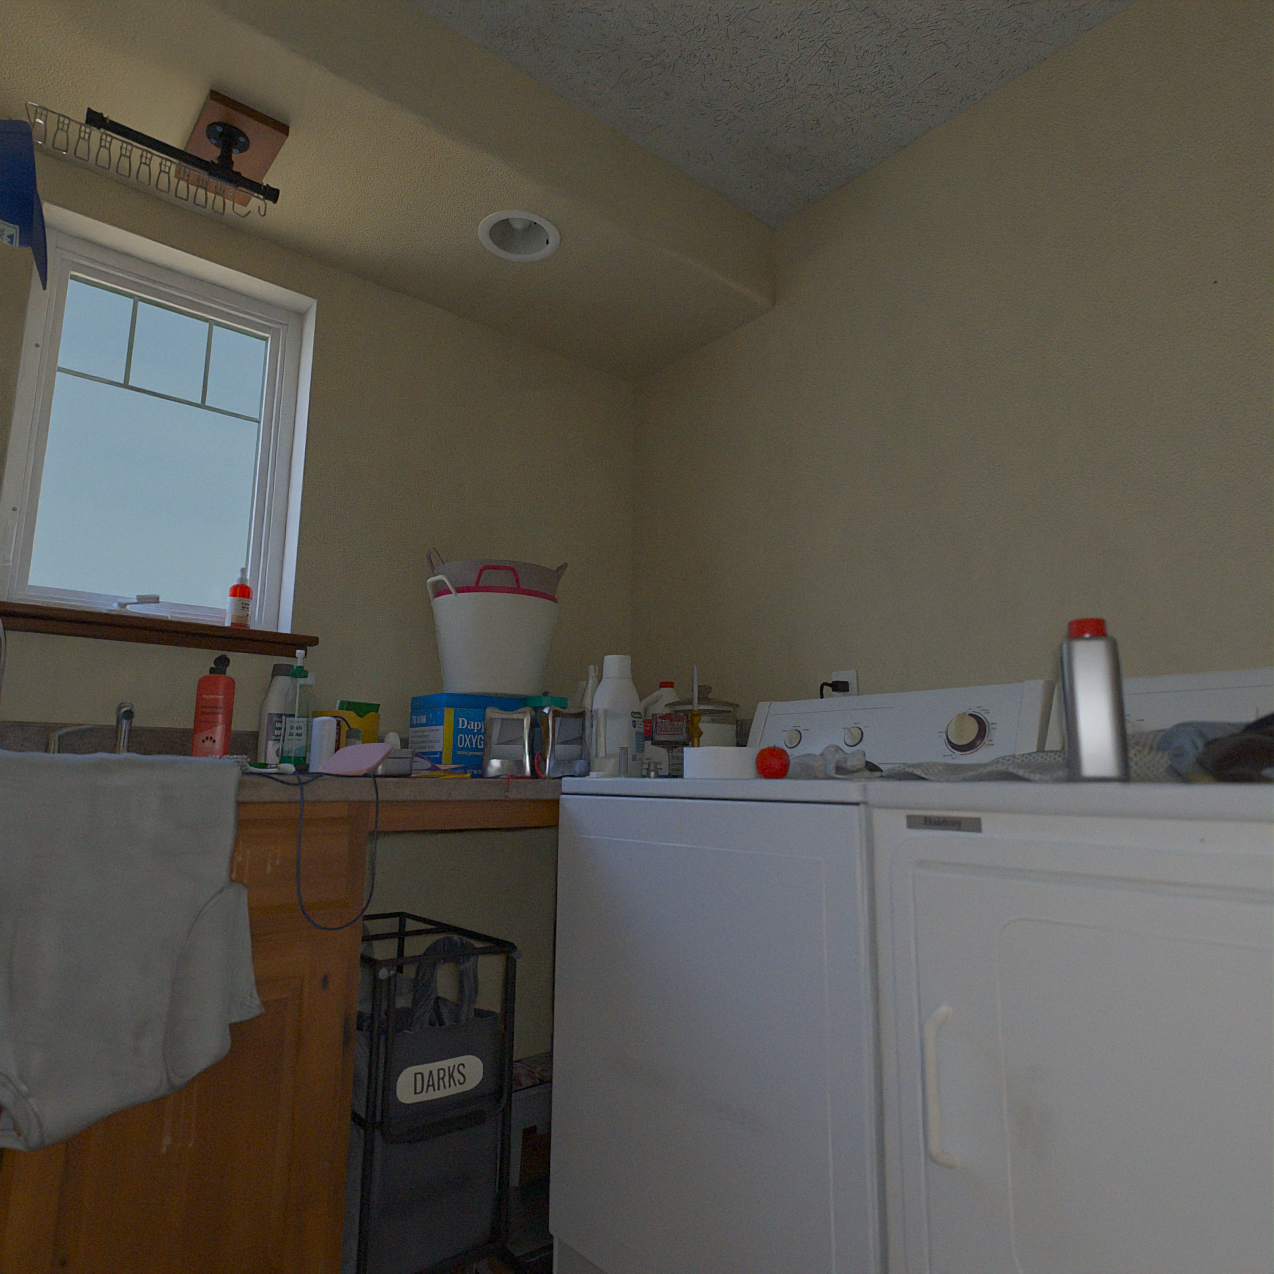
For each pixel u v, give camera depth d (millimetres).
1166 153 1609
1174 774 1095
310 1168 1299
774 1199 1147
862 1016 1081
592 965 1498
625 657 2000
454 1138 1528
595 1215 1416
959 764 1286
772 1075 1174
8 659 1649
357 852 1425
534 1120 1956
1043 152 1800
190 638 1842
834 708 1851
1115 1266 823
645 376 2761
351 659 2086
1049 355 1738
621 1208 1371
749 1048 1210
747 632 2292
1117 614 1581
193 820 1240
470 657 2013
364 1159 1410
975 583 1804
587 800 1568
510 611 2018
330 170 1836
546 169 1879
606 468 2691
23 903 1105
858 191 2175
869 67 1848
